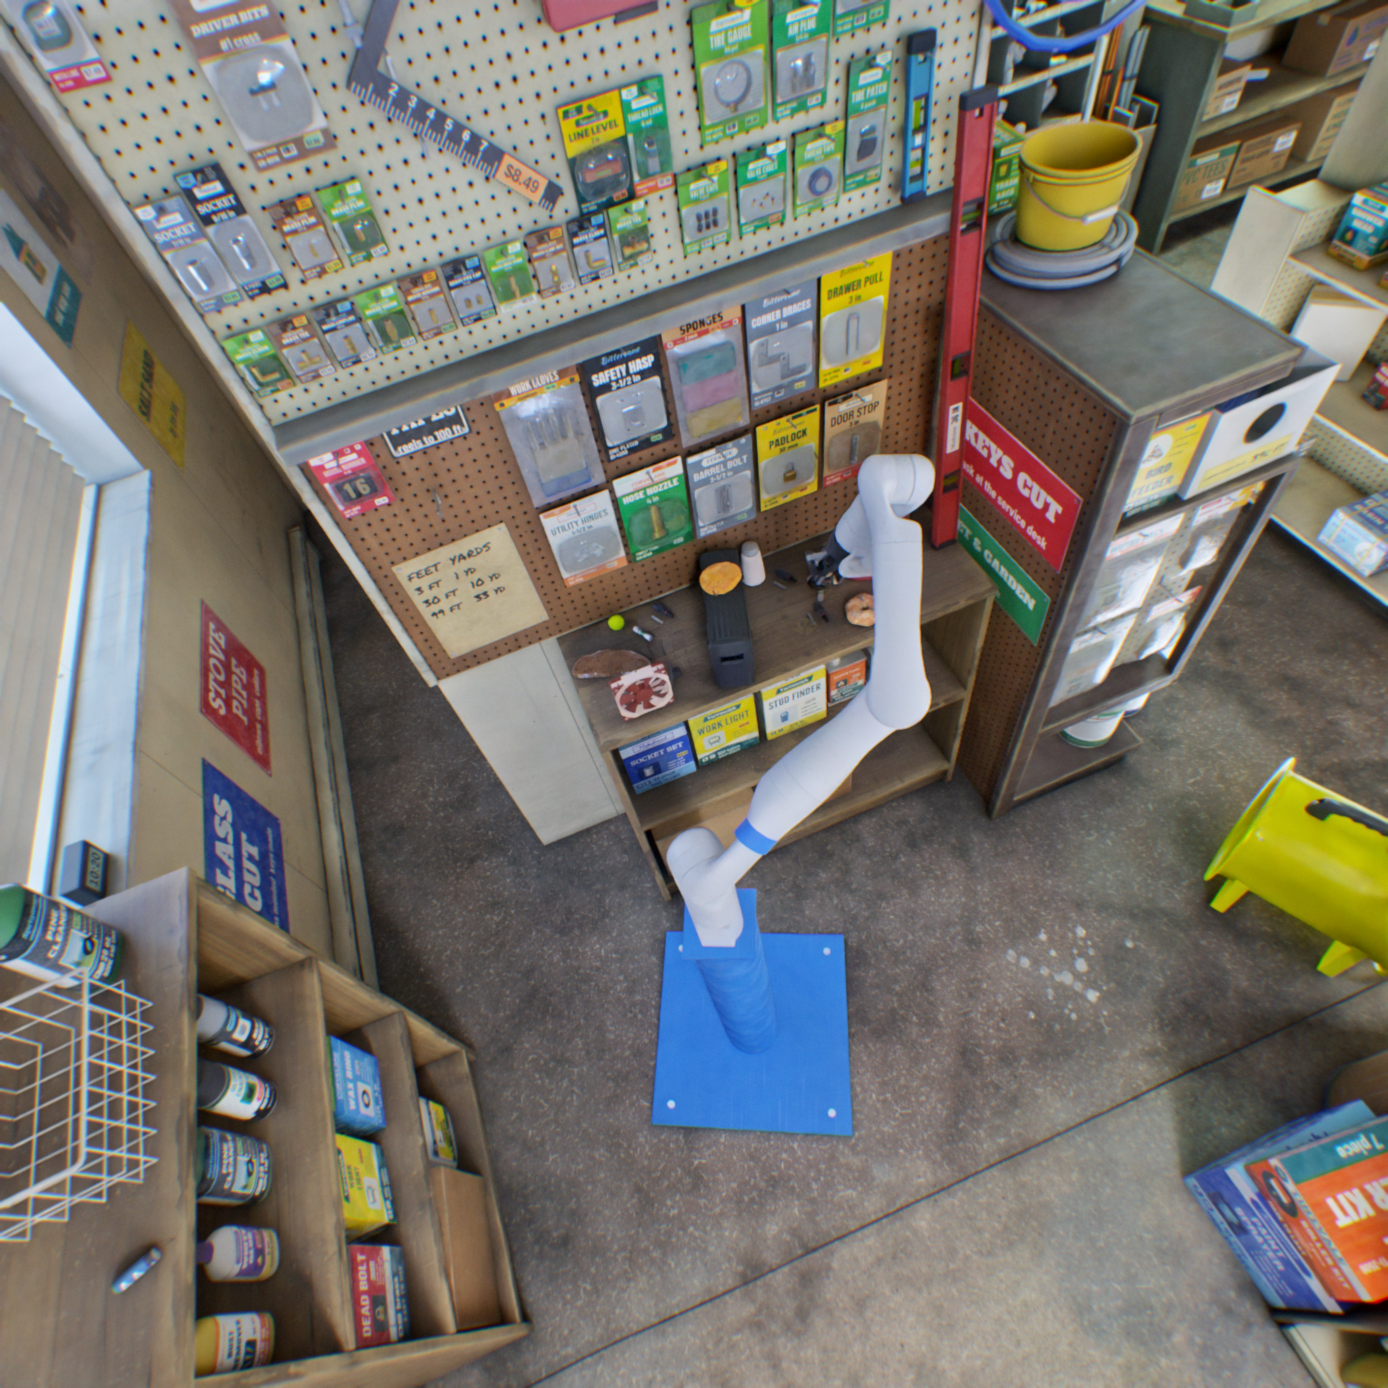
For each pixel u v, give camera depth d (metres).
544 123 1.149
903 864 2.429
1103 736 2.402
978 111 1.349
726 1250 1.938
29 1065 1.107
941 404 1.655
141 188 1.046
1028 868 2.363
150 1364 0.886
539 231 1.252
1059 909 2.282
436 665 1.853
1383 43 2.307
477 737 2.130
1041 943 2.236
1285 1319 1.675
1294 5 3.293
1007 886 2.342
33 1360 0.906
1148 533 1.631
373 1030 1.853
